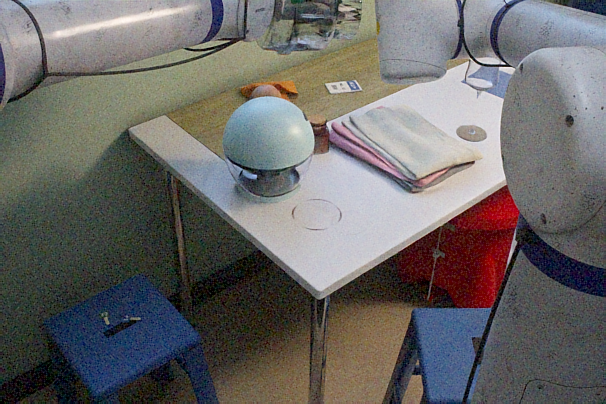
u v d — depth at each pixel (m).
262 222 1.462
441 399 1.446
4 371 1.870
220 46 0.980
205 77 1.852
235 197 1.529
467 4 0.989
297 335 2.170
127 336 1.566
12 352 1.857
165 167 1.651
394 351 2.125
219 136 1.722
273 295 2.308
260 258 2.380
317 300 1.429
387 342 2.153
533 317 0.556
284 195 1.513
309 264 1.361
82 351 1.527
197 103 1.851
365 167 1.630
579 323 0.530
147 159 1.856
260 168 1.425
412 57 0.978
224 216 1.498
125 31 0.771
